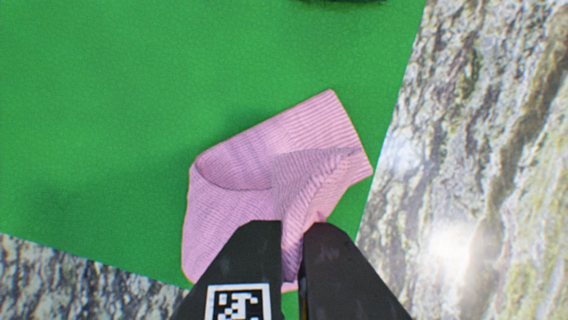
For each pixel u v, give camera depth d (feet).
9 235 0.910
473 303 0.851
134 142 0.881
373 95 0.853
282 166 0.584
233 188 0.844
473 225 0.852
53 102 0.892
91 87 0.888
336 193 0.488
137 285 0.893
